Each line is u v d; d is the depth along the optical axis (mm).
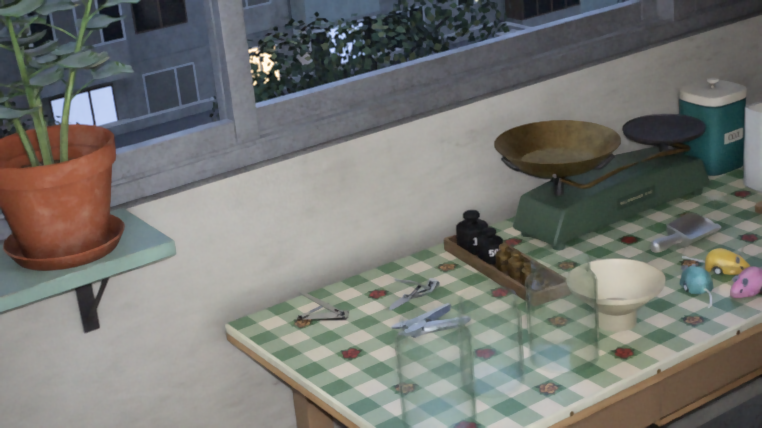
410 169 2093
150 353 1898
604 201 2098
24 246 1627
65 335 1809
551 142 2151
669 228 2053
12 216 1600
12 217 1602
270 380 2042
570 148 2140
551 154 2129
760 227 2091
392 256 2121
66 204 1582
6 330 1754
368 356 1798
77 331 1818
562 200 2084
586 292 1831
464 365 1749
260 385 2033
